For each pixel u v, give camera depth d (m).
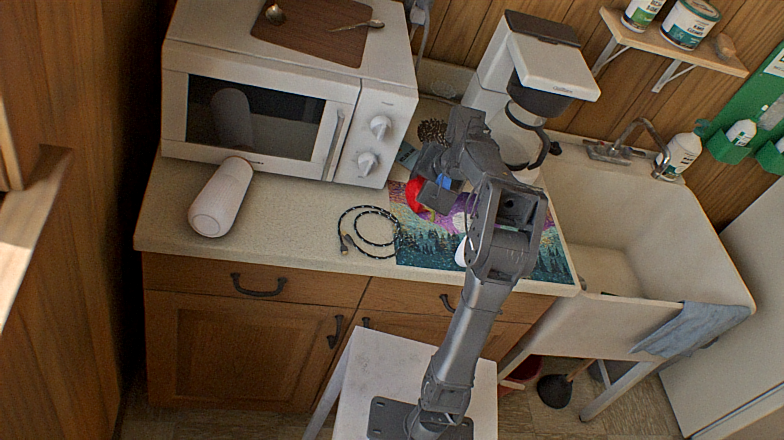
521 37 1.274
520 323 1.429
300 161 1.174
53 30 0.674
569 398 2.132
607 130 1.782
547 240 1.339
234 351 1.408
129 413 1.673
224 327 1.319
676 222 1.843
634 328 1.540
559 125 1.749
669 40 1.421
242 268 1.152
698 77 1.652
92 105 0.897
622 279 1.943
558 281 1.262
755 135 1.838
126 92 1.137
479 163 0.887
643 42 1.369
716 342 2.099
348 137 1.136
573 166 1.714
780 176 2.025
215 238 1.061
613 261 1.990
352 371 1.014
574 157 1.737
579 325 1.500
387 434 0.948
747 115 1.768
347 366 1.027
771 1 1.478
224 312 1.284
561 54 1.281
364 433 0.947
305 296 1.249
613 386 1.962
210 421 1.731
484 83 1.389
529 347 1.609
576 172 1.734
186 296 1.210
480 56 1.535
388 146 1.164
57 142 0.753
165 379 1.488
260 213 1.132
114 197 1.163
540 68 1.206
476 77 1.434
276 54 1.030
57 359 0.890
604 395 2.006
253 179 1.184
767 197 1.972
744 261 2.029
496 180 0.808
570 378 2.076
